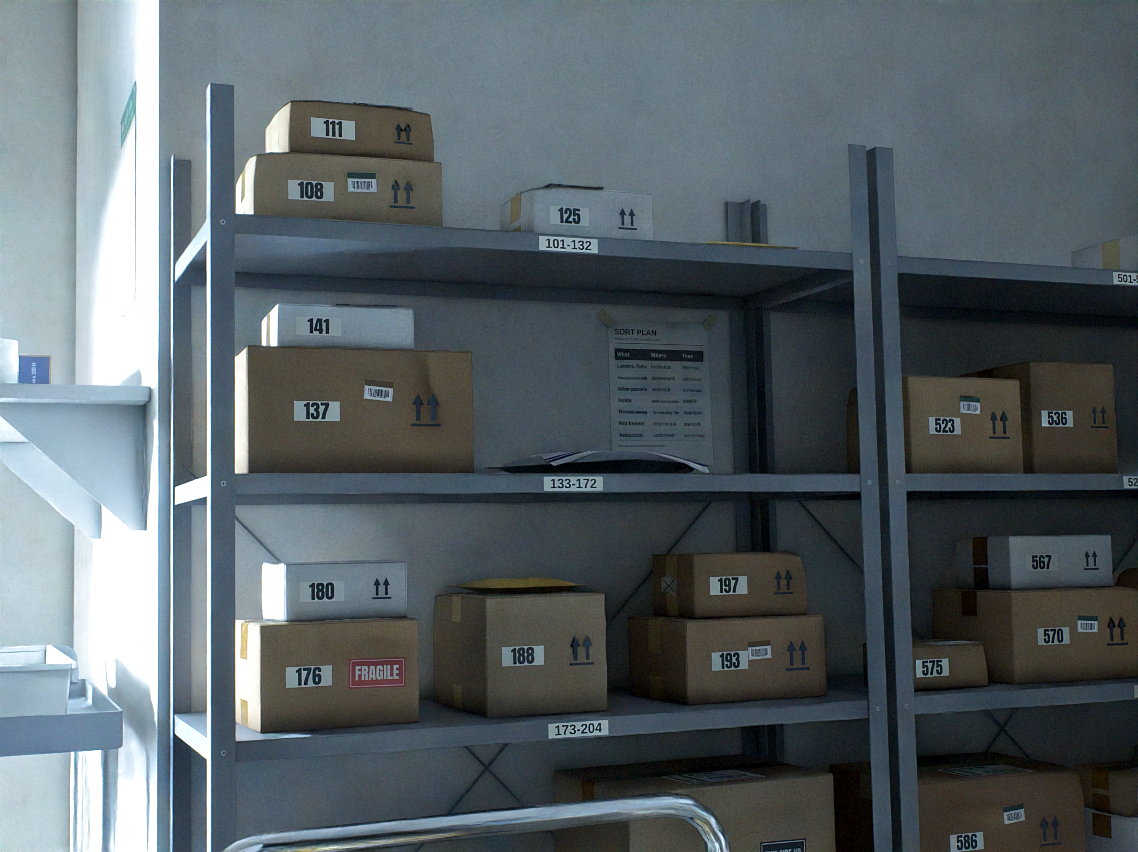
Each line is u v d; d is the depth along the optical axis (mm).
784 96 3094
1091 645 2798
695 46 3025
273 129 2429
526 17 2892
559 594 2418
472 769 2727
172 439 2545
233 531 2155
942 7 3262
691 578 2551
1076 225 3350
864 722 3041
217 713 2126
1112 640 2815
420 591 2719
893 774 2551
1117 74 3430
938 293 3012
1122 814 2839
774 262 2531
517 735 2292
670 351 2946
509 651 2374
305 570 2298
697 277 2779
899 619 2560
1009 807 2712
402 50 2792
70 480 3574
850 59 3162
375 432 2332
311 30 2730
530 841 2757
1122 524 3328
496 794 2740
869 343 2584
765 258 2525
